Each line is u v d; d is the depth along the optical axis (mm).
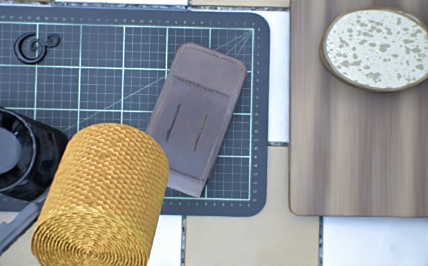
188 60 972
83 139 661
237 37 1014
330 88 996
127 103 1010
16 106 1010
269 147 1011
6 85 1011
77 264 625
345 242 1007
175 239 1007
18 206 1006
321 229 1011
